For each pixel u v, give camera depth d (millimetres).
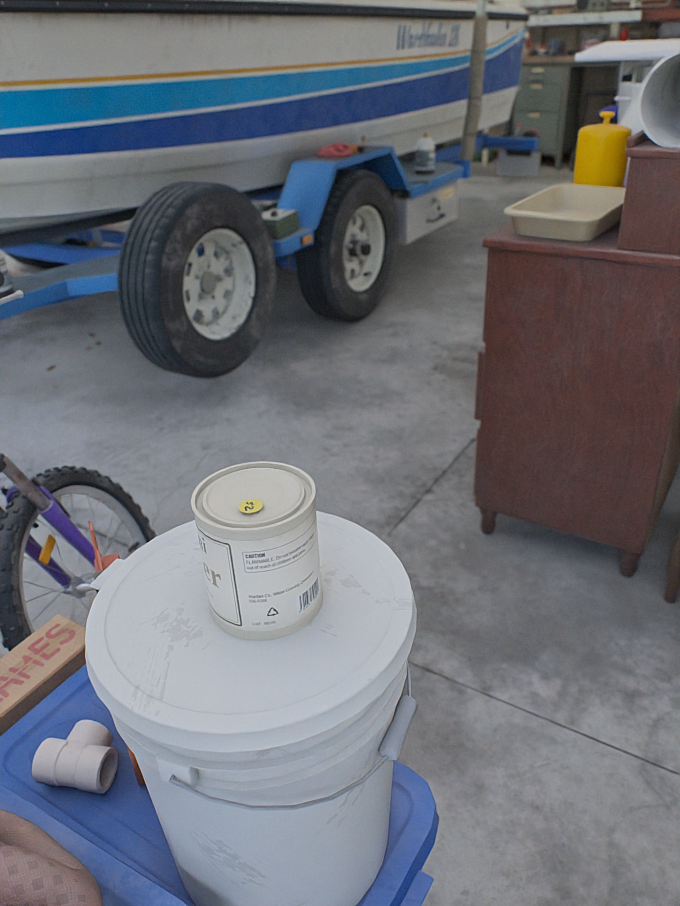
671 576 1686
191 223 2325
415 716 1477
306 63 2862
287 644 656
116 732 1040
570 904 1152
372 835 777
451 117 4160
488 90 4451
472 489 2179
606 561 1867
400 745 701
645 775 1340
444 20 3674
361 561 756
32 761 1001
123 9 2118
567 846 1233
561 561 1875
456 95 4066
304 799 657
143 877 738
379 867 846
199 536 639
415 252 4438
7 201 2278
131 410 2740
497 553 1914
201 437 2533
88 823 921
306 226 2911
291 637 663
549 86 6308
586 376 1615
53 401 2839
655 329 1491
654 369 1529
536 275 1572
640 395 1570
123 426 2631
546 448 1750
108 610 707
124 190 2528
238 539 606
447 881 1191
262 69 2677
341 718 603
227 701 606
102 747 954
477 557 1903
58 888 627
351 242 3297
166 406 2756
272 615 649
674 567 1669
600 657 1590
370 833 770
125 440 2539
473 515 2065
